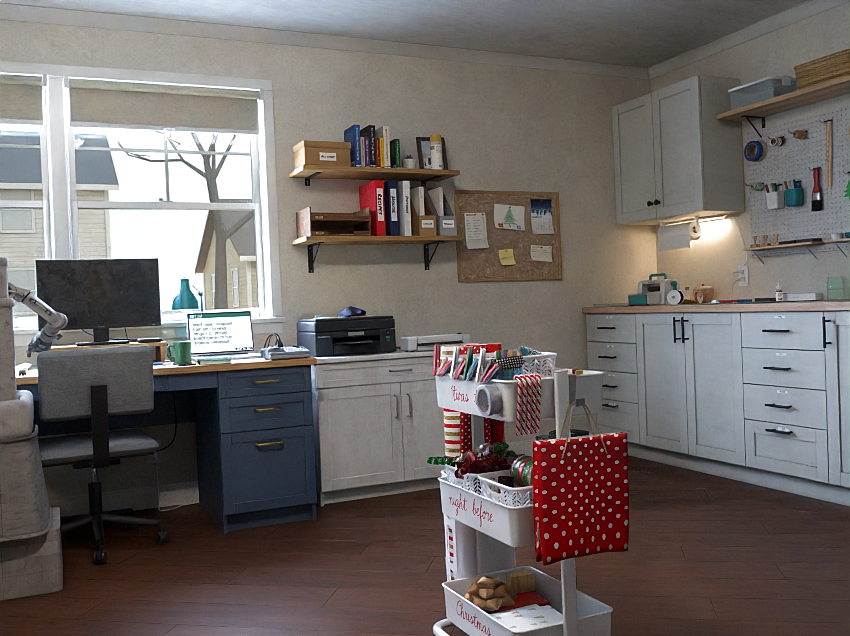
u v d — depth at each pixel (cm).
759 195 461.9
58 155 396.0
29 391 317.4
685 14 436.7
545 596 227.2
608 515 193.7
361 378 408.7
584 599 210.7
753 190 465.6
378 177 454.2
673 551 308.3
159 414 406.4
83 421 391.8
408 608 261.8
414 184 473.7
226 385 358.5
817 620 237.6
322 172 429.6
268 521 370.3
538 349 507.9
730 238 486.5
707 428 428.7
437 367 221.2
